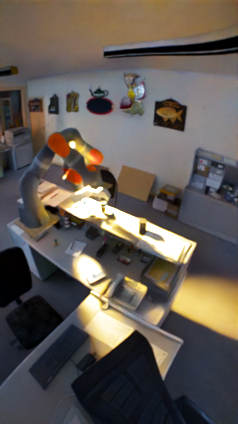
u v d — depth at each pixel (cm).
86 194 183.3
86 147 190.1
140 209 395.8
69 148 139.5
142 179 425.4
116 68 333.0
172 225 358.3
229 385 151.5
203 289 245.4
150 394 73.3
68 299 227.8
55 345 117.6
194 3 87.5
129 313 143.1
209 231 339.8
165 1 85.7
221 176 301.5
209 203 319.3
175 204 389.2
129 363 78.8
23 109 528.4
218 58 169.2
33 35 134.9
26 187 143.4
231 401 144.4
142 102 350.9
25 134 513.9
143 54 145.9
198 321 206.5
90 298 155.8
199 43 118.8
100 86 379.4
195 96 291.4
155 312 144.3
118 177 451.3
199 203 330.4
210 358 168.9
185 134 337.2
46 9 99.5
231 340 183.2
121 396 69.8
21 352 165.8
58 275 256.8
